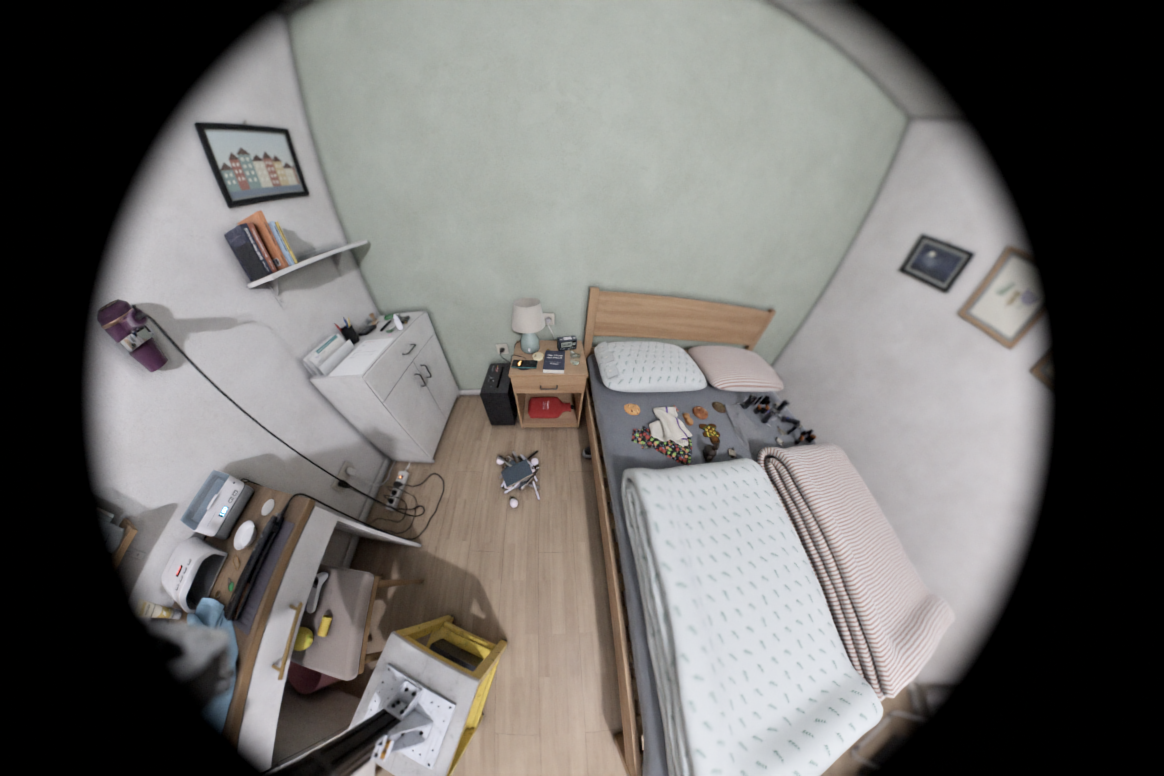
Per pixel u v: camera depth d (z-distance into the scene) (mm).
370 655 419
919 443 559
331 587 462
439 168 698
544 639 718
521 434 1522
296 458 648
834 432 1094
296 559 338
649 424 992
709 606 429
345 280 882
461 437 1477
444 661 397
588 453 1418
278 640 209
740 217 862
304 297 665
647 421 1026
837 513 559
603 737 431
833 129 438
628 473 734
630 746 305
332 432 857
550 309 1278
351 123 468
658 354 1190
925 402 539
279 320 565
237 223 314
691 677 285
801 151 564
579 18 316
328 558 705
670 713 271
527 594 853
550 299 1230
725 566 500
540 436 1517
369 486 1080
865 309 839
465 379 1665
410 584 754
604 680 598
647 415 1053
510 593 850
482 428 1544
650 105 553
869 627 245
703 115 554
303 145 429
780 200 761
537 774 320
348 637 375
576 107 572
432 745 220
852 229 766
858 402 931
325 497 769
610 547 758
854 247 819
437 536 1005
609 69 460
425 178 717
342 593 460
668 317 1286
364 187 680
